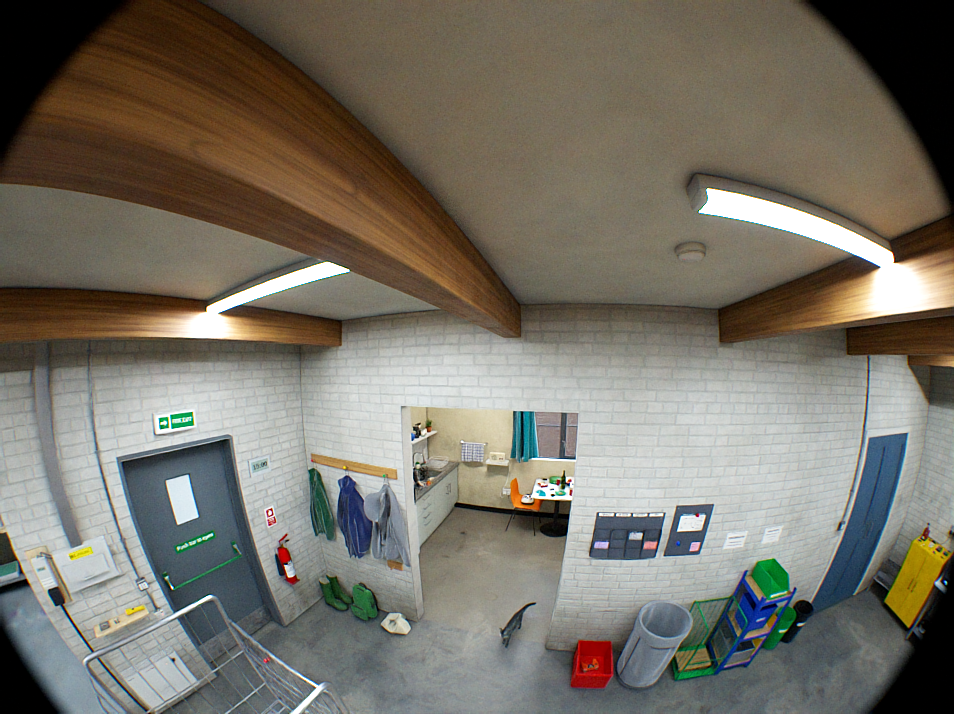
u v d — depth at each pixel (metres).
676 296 1.357
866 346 0.780
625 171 0.450
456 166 0.497
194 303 1.151
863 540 0.800
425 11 0.140
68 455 0.601
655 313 1.643
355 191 0.364
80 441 0.701
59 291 0.372
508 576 3.234
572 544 1.916
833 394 1.116
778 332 0.869
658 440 1.693
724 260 0.760
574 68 0.222
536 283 1.389
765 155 0.235
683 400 1.620
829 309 0.503
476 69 0.245
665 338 1.634
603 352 1.777
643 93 0.234
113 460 0.925
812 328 0.634
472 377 2.069
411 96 0.296
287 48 0.150
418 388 2.209
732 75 0.122
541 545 3.901
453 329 2.087
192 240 0.582
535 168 0.492
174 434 1.404
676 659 1.436
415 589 2.436
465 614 2.580
